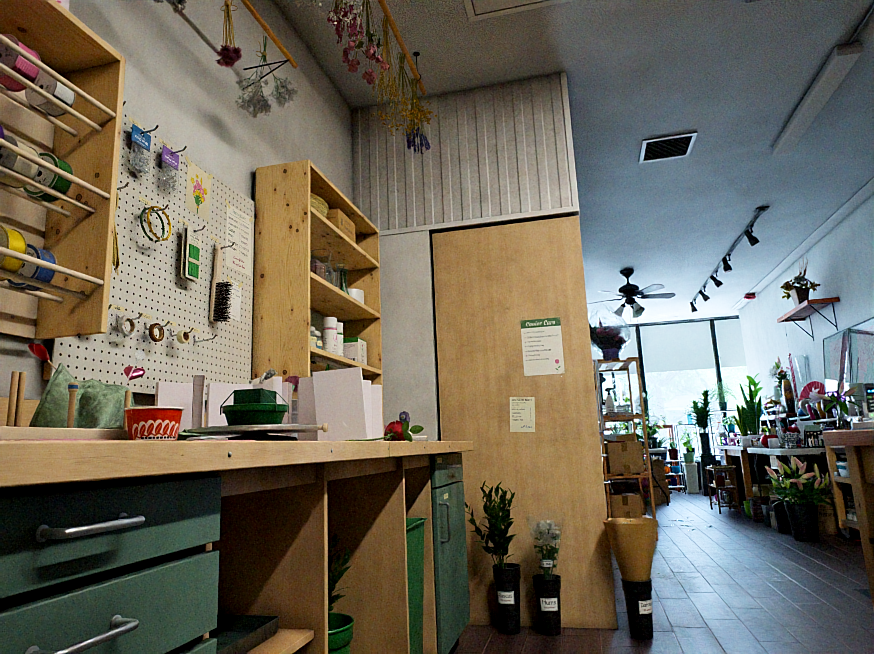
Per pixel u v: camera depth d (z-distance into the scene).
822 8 3.030
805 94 3.794
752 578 3.795
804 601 3.230
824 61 3.464
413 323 3.406
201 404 1.579
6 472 0.570
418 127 3.032
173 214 1.909
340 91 3.566
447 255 3.453
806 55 3.402
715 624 2.897
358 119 3.741
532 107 3.474
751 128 4.188
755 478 7.501
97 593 0.728
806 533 4.989
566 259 3.279
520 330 3.268
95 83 1.506
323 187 2.633
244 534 1.407
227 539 1.415
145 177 1.797
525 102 3.493
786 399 7.440
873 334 5.579
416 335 3.388
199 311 1.997
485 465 3.180
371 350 3.093
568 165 3.355
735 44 3.282
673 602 3.314
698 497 9.015
